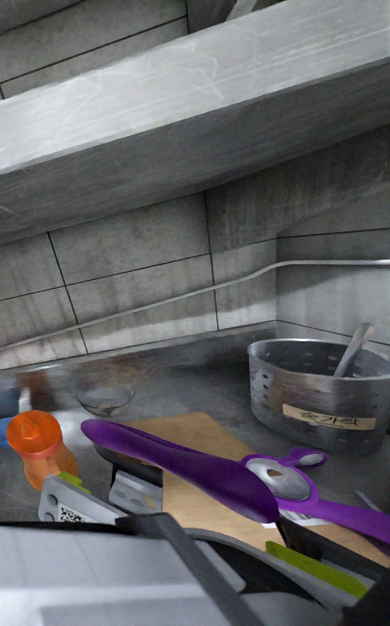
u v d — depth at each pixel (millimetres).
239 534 228
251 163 194
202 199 337
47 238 369
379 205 247
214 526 238
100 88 73
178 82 71
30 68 293
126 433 210
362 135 183
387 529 196
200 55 69
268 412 317
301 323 363
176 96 72
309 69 69
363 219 261
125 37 278
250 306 393
